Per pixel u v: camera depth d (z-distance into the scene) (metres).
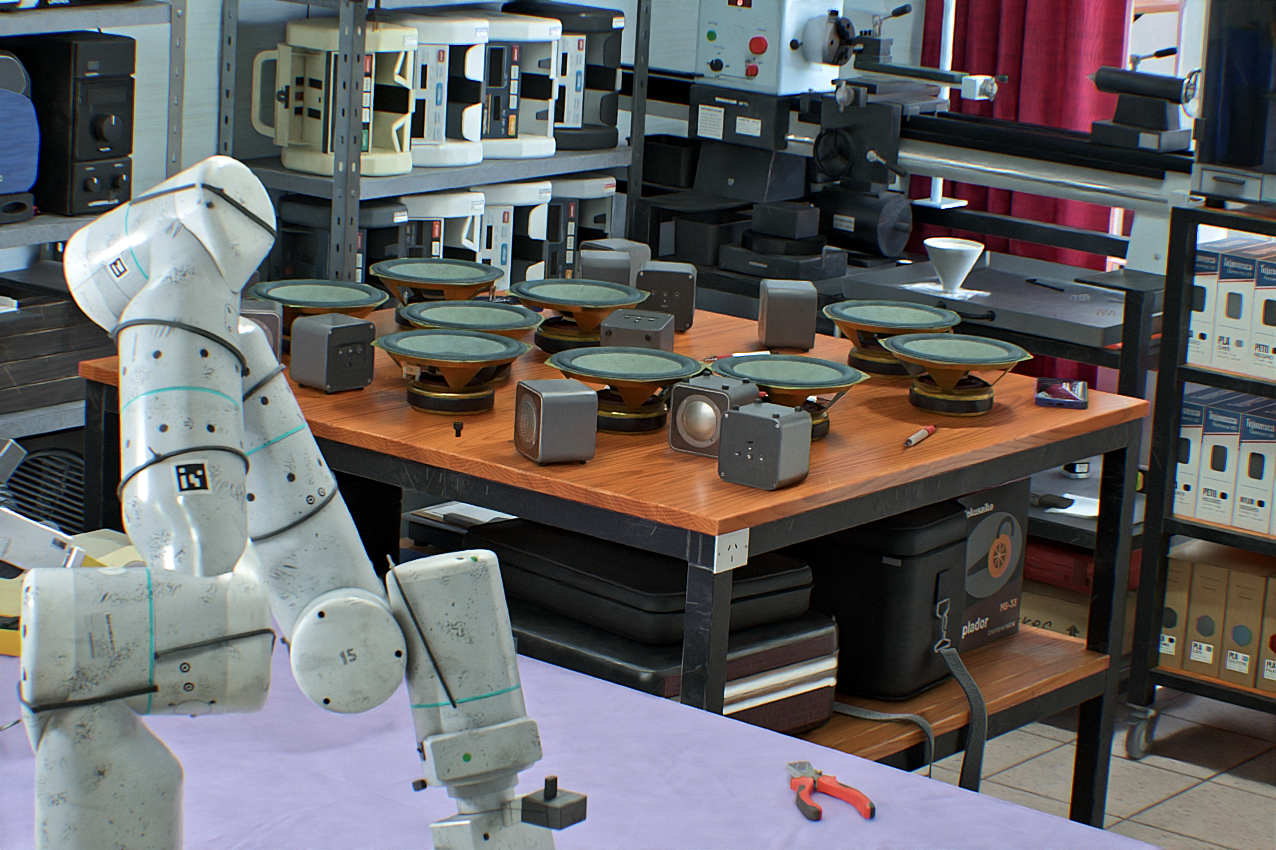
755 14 6.625
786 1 6.582
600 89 6.730
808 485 4.132
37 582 2.642
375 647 2.818
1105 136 6.220
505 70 6.451
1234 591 5.985
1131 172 6.184
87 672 2.628
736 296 7.517
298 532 2.906
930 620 4.536
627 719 3.810
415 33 6.170
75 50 5.515
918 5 7.099
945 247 6.413
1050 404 4.669
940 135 6.442
